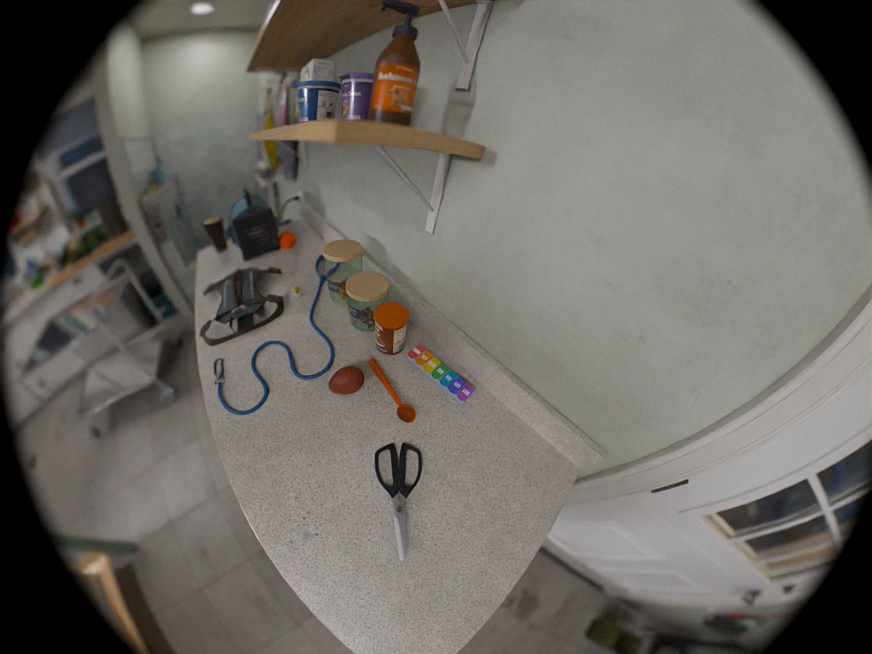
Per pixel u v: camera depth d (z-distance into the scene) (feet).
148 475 1.505
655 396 0.872
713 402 0.628
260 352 1.445
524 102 0.695
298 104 0.848
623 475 1.103
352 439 1.244
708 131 0.295
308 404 1.310
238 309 1.466
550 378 1.343
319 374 1.460
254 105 3.284
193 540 1.334
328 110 0.951
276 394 1.278
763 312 0.374
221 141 3.281
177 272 3.063
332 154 1.887
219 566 1.291
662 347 0.779
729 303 0.489
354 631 0.463
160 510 1.281
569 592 2.149
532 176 0.879
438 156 1.147
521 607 1.989
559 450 1.462
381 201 1.699
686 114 0.319
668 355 0.767
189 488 1.877
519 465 1.351
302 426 1.198
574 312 1.056
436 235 1.473
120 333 2.332
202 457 2.361
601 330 0.986
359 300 1.591
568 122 0.640
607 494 1.303
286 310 1.800
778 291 0.302
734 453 0.522
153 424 2.135
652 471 0.940
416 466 1.228
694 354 0.666
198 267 1.850
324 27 0.618
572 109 0.596
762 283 0.353
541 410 1.427
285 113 1.554
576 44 0.397
